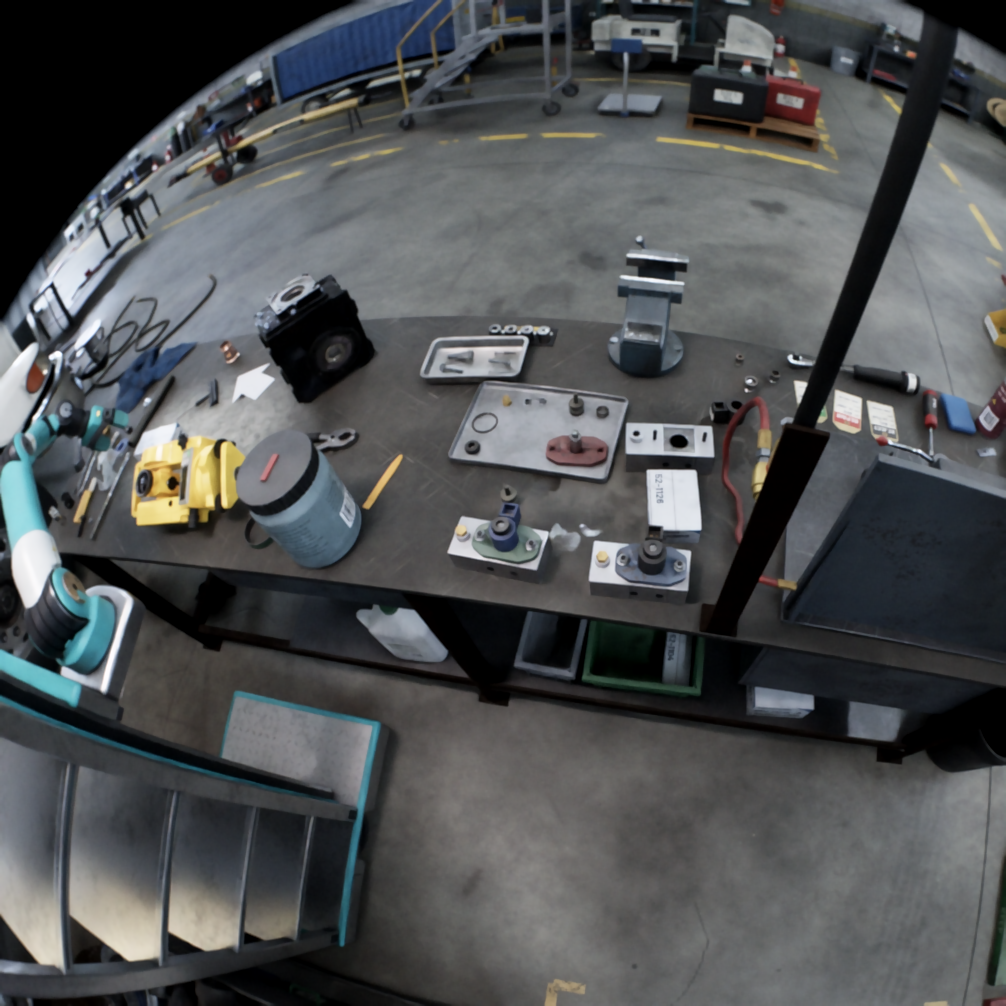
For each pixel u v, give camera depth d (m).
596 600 0.948
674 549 0.905
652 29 3.020
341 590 1.165
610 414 1.056
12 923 0.400
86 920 0.650
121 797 0.729
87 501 1.006
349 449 1.035
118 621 0.661
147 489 0.862
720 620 0.878
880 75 4.065
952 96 4.086
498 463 1.003
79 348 1.405
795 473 0.516
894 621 0.901
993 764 1.424
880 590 0.812
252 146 3.093
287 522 0.802
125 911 0.670
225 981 0.957
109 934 0.651
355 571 0.957
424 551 0.969
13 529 0.478
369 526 0.983
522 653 1.502
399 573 0.956
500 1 1.967
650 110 2.986
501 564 0.908
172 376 1.110
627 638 1.639
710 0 3.469
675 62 3.485
